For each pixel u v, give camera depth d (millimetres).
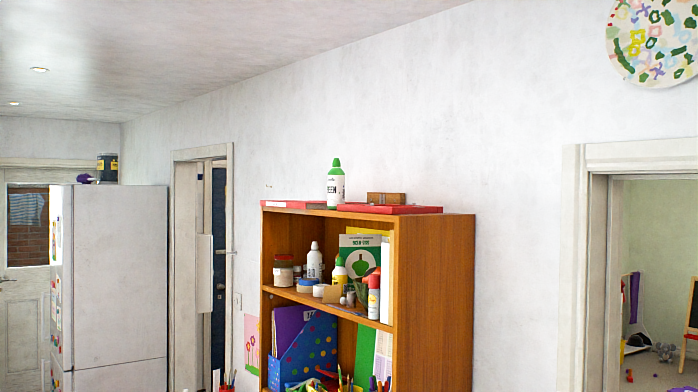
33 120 4704
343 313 1682
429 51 1797
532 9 1477
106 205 3650
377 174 2017
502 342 1560
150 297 3825
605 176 1374
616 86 1290
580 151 1352
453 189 1713
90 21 1896
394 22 1875
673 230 6415
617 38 1271
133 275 3758
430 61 1793
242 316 2953
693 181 6236
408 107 1880
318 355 2145
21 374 4851
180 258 3865
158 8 1752
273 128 2665
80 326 3578
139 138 4568
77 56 2419
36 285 4903
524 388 1500
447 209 1734
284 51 2299
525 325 1498
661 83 1186
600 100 1322
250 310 2874
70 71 2743
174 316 3854
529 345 1487
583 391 1356
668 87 1194
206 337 4549
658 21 1205
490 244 1595
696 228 6211
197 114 3487
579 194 1354
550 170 1434
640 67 1233
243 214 2939
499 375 1569
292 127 2517
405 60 1892
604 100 1314
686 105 1164
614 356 1397
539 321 1462
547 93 1441
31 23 1922
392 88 1948
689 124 1160
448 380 1589
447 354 1584
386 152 1975
